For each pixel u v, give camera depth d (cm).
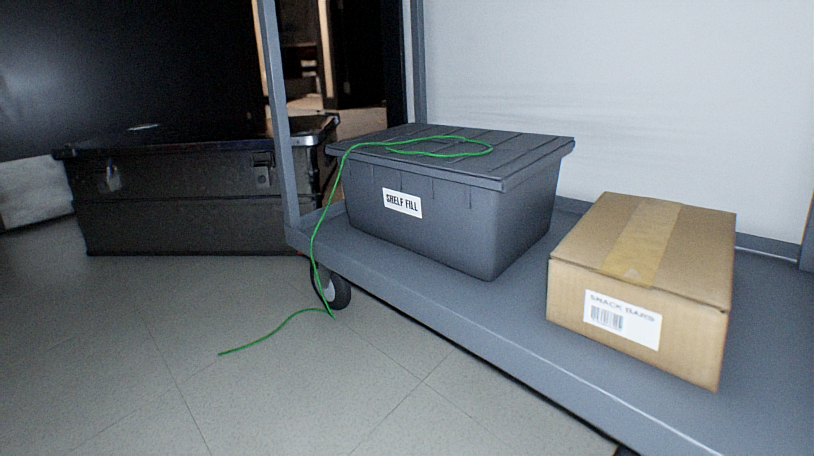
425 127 89.5
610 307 43.6
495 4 86.8
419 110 104.4
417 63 101.4
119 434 56.8
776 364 41.9
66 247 122.5
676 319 39.4
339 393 60.2
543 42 80.7
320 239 78.5
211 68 180.5
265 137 98.8
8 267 112.6
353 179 77.2
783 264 58.8
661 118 68.5
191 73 174.4
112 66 152.8
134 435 56.4
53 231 136.9
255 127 116.9
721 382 39.9
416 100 104.4
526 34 83.0
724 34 60.6
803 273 56.5
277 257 105.2
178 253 110.2
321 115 130.8
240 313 82.1
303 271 97.0
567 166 82.6
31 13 134.6
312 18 633.2
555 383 39.8
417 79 102.6
